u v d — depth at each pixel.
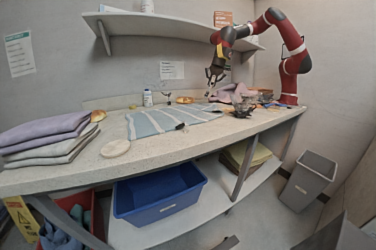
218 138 0.290
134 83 0.740
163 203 0.481
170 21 0.499
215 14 0.643
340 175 0.517
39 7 0.273
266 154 0.890
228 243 0.479
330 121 0.591
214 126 0.367
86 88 0.601
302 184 0.600
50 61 0.430
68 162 0.175
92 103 0.637
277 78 0.977
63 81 0.512
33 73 0.394
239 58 1.064
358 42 0.294
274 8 0.390
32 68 0.381
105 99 0.670
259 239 0.540
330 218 0.375
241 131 0.329
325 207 0.533
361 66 0.323
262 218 0.681
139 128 0.361
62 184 0.149
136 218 0.465
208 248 0.545
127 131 0.348
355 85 0.386
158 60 0.752
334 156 0.572
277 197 0.826
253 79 1.264
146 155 0.224
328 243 0.055
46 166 0.159
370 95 0.310
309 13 0.497
